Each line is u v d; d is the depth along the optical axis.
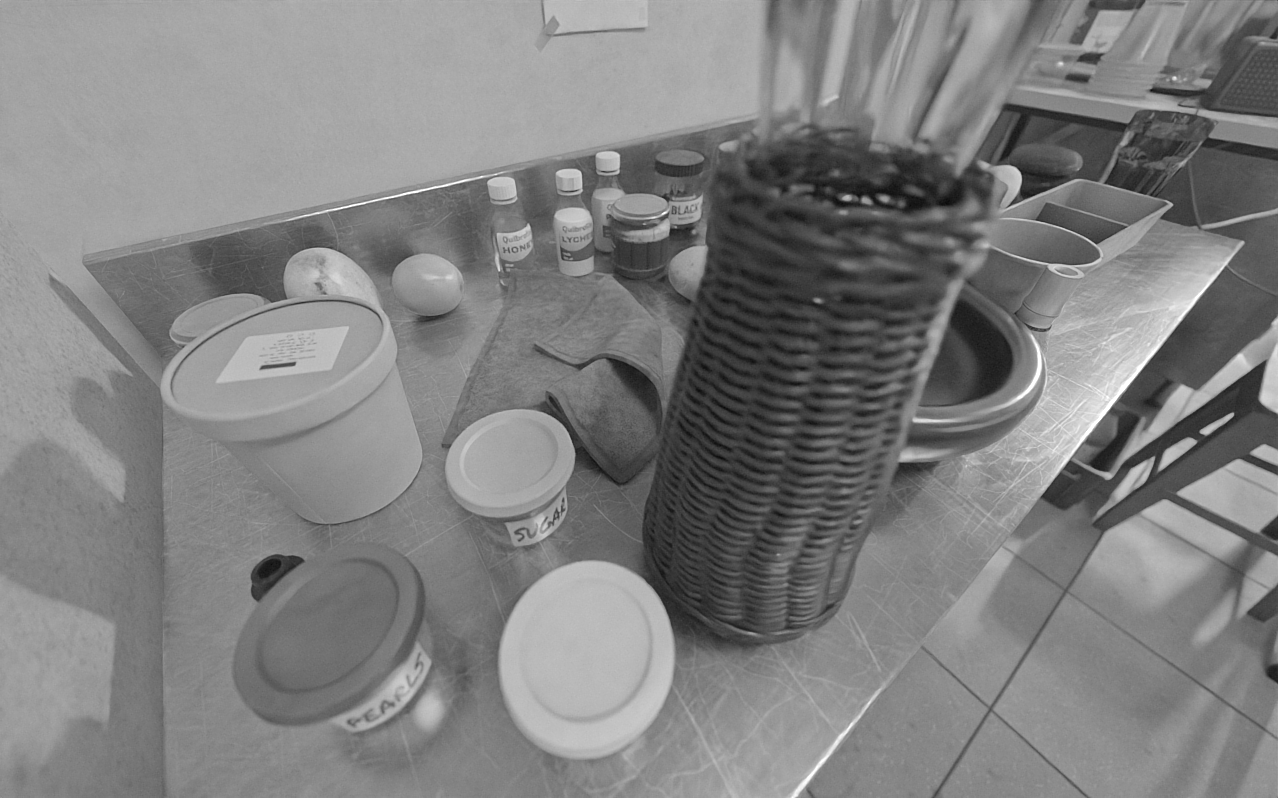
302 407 0.247
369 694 0.204
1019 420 0.309
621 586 0.232
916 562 0.305
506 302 0.525
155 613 0.329
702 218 0.707
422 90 0.507
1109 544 1.233
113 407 0.402
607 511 0.332
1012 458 0.369
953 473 0.358
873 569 0.301
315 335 0.294
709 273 0.172
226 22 0.398
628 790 0.221
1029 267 0.399
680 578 0.243
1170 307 0.530
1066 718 0.950
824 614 0.243
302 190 0.490
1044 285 0.373
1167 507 1.317
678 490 0.223
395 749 0.232
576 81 0.601
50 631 0.244
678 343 0.478
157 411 0.476
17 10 0.336
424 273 0.469
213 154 0.436
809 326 0.141
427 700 0.247
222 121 0.428
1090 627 1.079
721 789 0.221
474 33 0.508
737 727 0.239
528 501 0.268
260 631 0.215
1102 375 0.443
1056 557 1.205
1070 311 0.523
